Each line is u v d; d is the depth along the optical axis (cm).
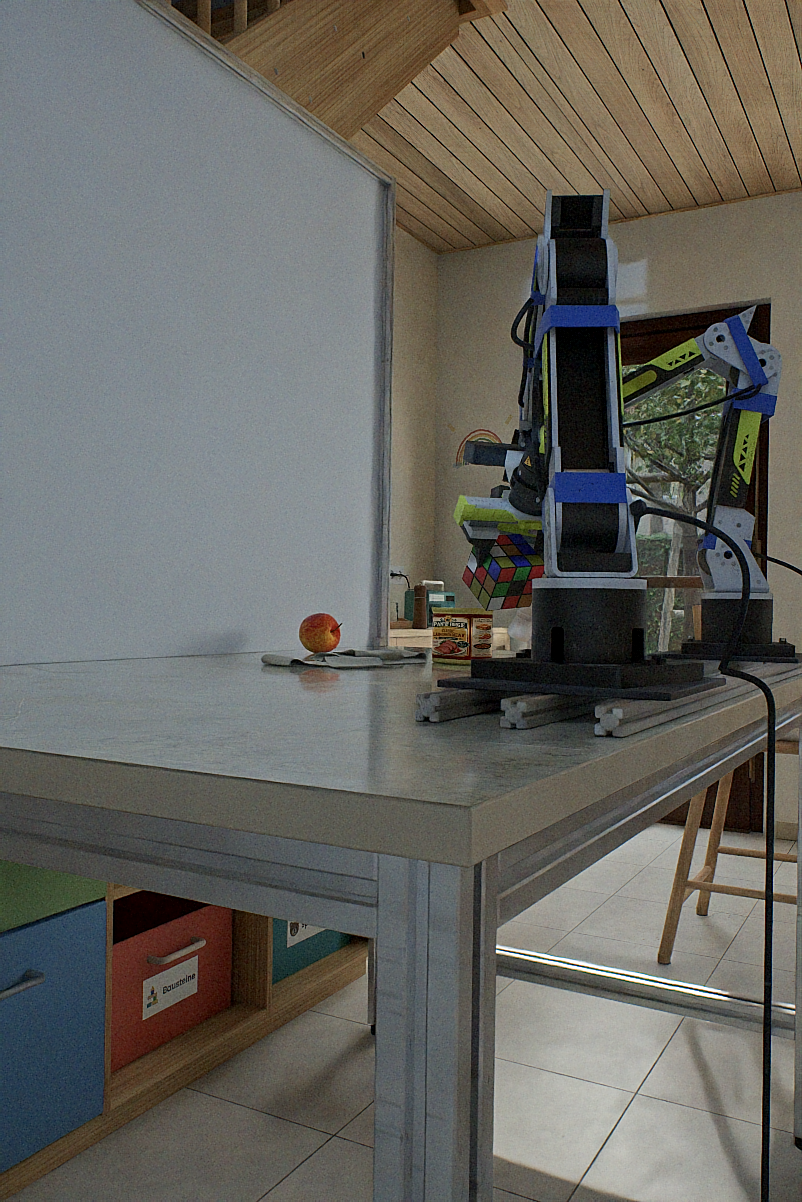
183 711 76.6
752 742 103.9
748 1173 154.9
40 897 146.2
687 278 402.2
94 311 139.0
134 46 145.1
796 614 380.9
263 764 51.9
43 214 131.2
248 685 101.8
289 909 47.8
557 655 85.4
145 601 148.4
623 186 381.4
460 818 42.1
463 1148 43.9
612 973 180.3
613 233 417.3
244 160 167.4
